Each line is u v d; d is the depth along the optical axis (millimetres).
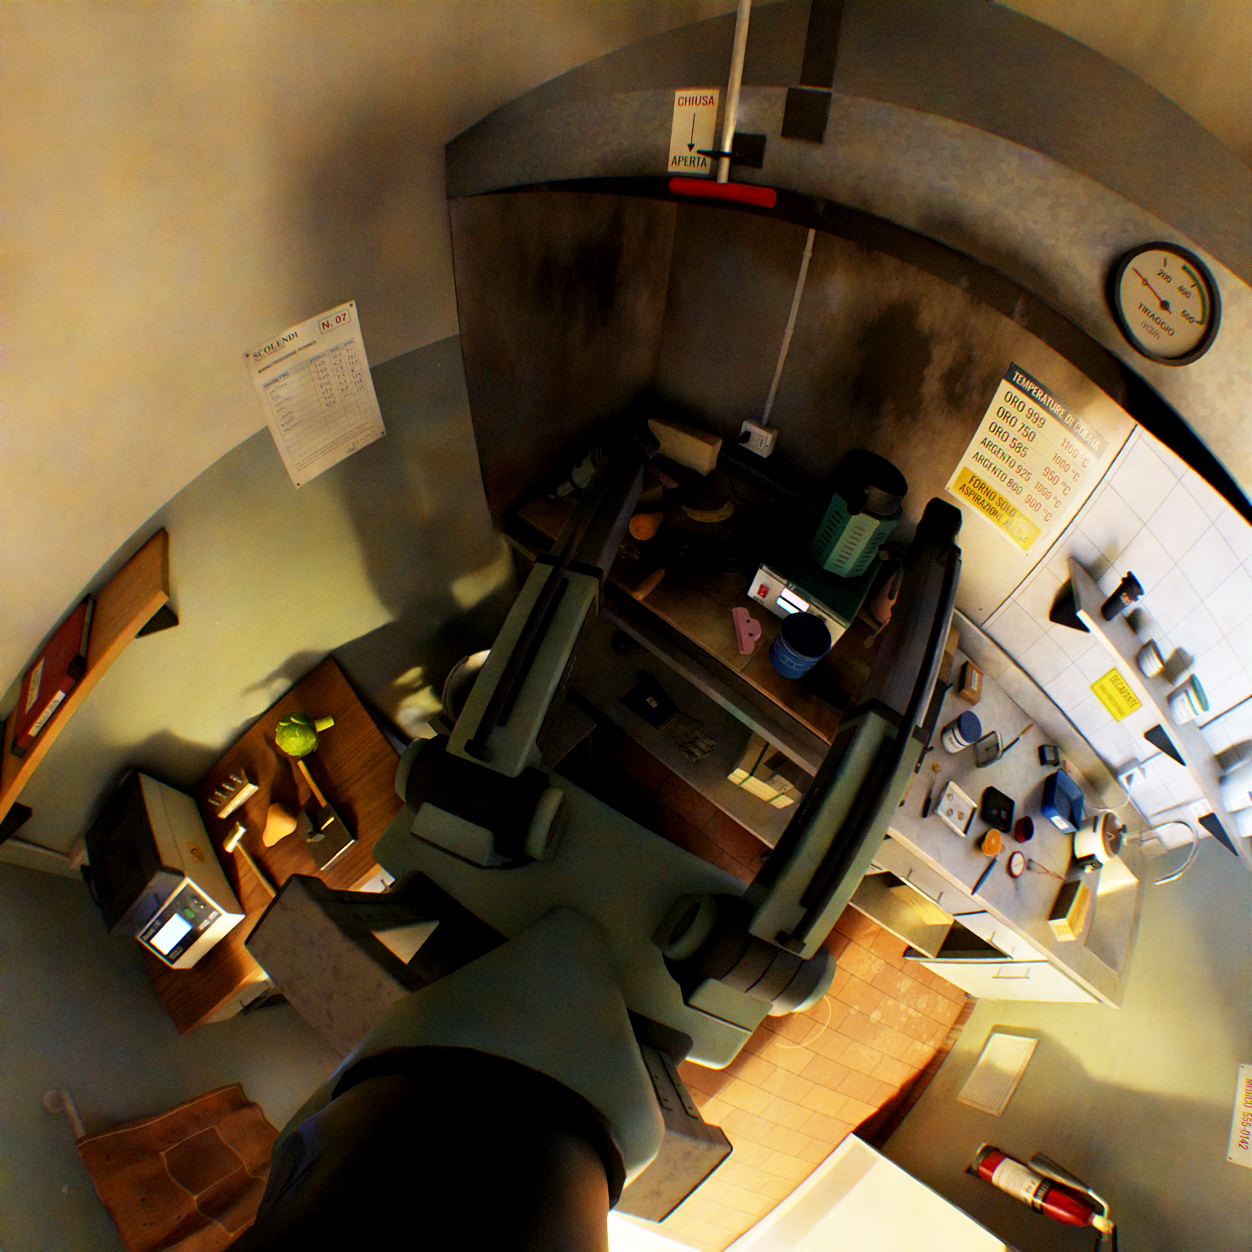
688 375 1145
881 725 386
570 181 505
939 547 477
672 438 1197
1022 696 879
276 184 193
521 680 447
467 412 823
